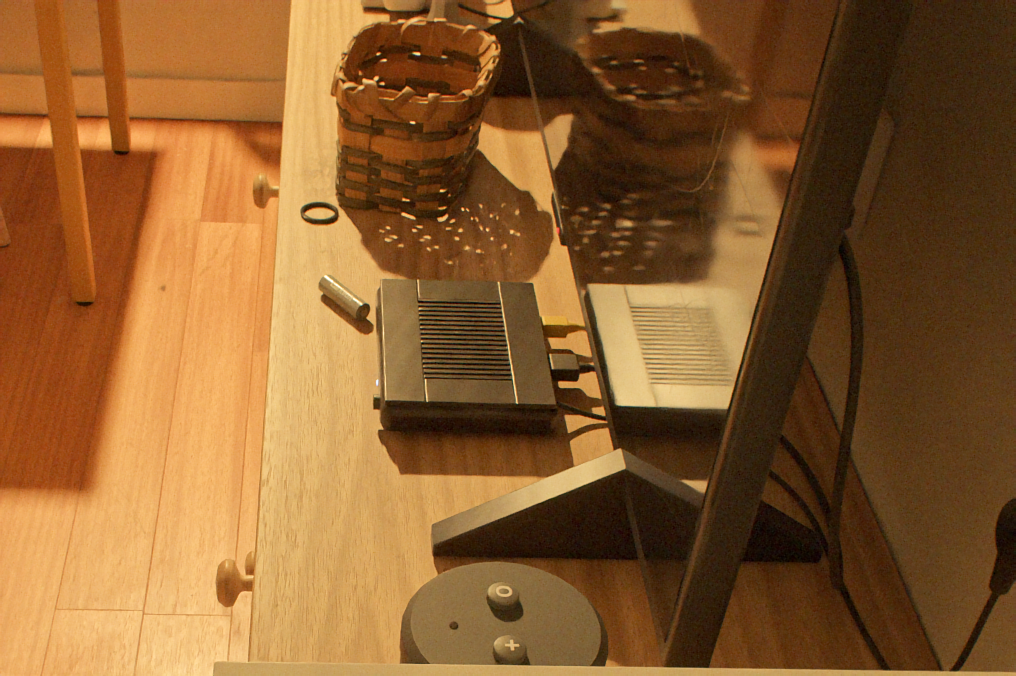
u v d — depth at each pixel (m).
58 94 1.716
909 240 0.851
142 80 2.313
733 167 0.596
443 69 1.212
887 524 0.877
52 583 1.532
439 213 1.141
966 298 0.775
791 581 0.844
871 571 0.853
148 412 1.764
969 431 0.769
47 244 2.050
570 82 0.997
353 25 1.430
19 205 2.130
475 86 1.207
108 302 1.944
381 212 1.151
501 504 0.829
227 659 1.460
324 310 1.039
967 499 0.770
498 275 1.086
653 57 0.745
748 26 0.578
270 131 2.346
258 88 2.326
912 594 0.839
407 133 1.102
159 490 1.654
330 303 1.047
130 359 1.847
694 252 0.656
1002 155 0.736
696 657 0.698
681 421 0.675
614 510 0.817
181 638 1.479
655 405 0.728
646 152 0.757
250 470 1.689
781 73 0.535
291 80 1.328
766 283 0.551
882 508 0.886
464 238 1.126
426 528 0.865
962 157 0.782
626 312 0.801
